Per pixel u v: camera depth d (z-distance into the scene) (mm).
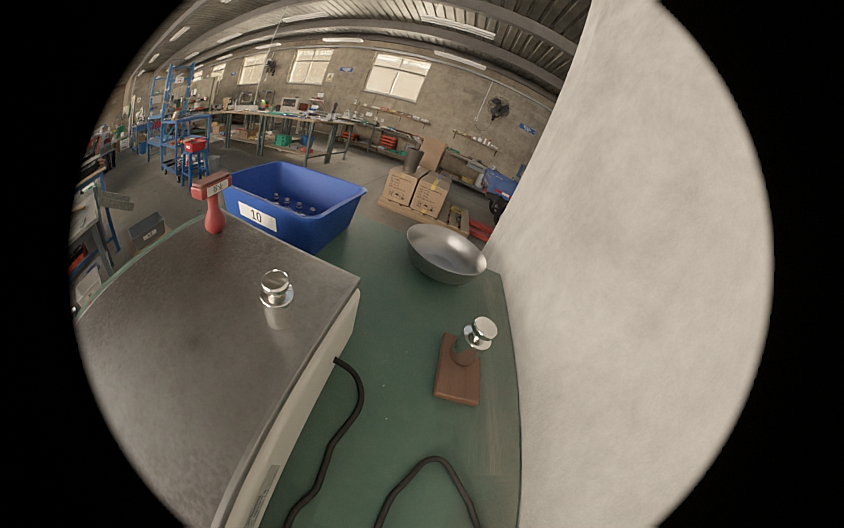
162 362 54
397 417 192
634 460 56
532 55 2672
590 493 67
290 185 441
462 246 489
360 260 382
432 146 3105
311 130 2558
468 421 208
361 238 440
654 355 96
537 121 4629
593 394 144
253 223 304
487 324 248
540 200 451
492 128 5056
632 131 168
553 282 306
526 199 541
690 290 77
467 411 220
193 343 79
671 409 53
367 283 343
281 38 3728
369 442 159
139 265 76
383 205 2630
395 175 2431
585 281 232
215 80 2573
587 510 53
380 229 497
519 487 139
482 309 392
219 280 124
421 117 5257
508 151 5295
